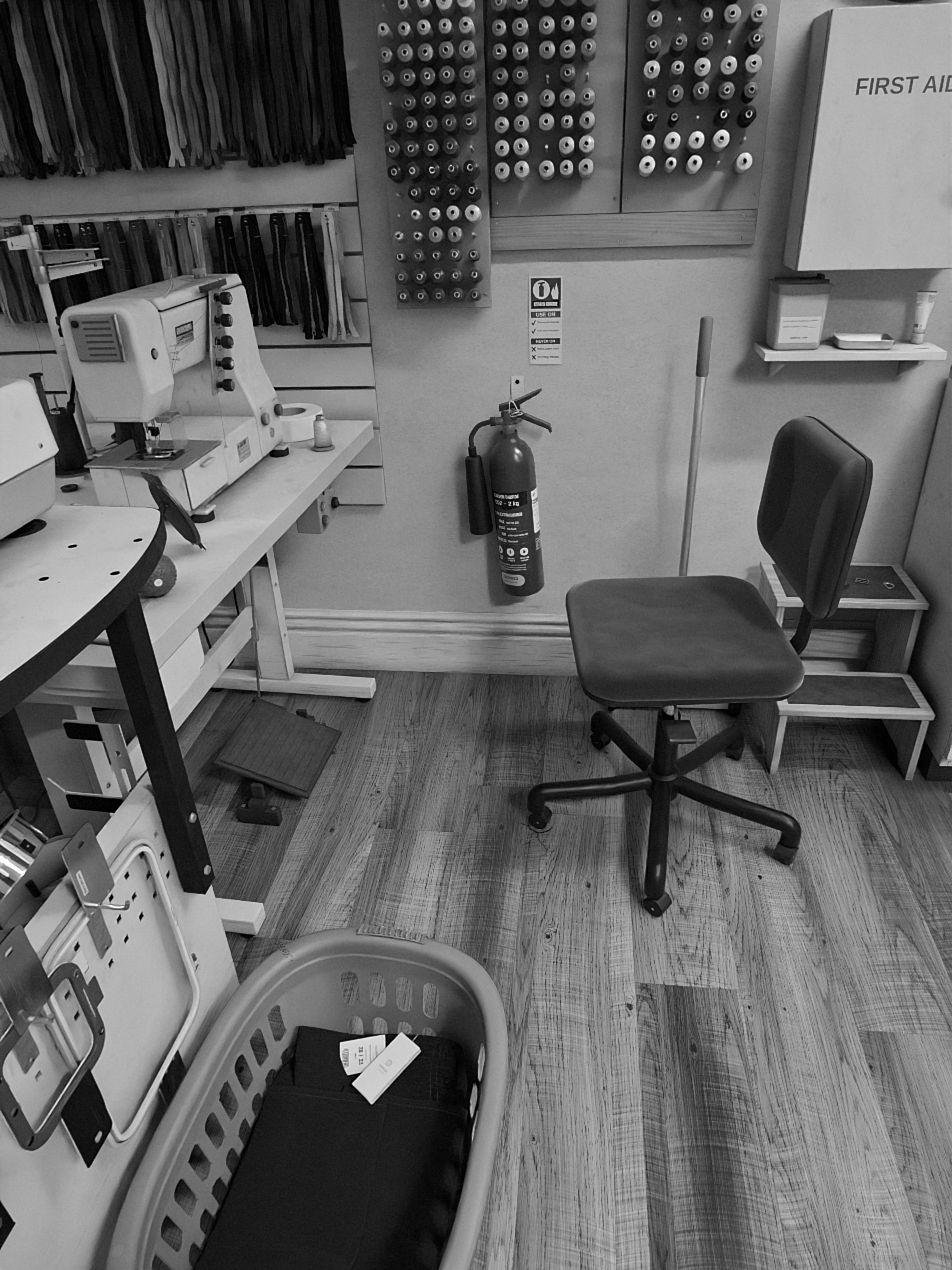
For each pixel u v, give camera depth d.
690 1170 1.251
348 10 1.724
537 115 1.765
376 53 1.757
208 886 1.207
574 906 1.709
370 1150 1.183
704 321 1.813
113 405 1.431
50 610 0.775
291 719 2.131
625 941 1.627
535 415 2.109
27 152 1.886
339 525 2.328
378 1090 1.244
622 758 2.122
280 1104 1.255
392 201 1.865
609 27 1.673
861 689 1.997
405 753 2.174
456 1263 0.932
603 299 1.952
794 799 1.962
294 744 2.060
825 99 1.583
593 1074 1.392
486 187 1.829
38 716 1.456
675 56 1.662
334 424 2.089
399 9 1.682
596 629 1.660
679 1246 1.163
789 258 1.802
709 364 1.997
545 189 1.835
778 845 1.776
